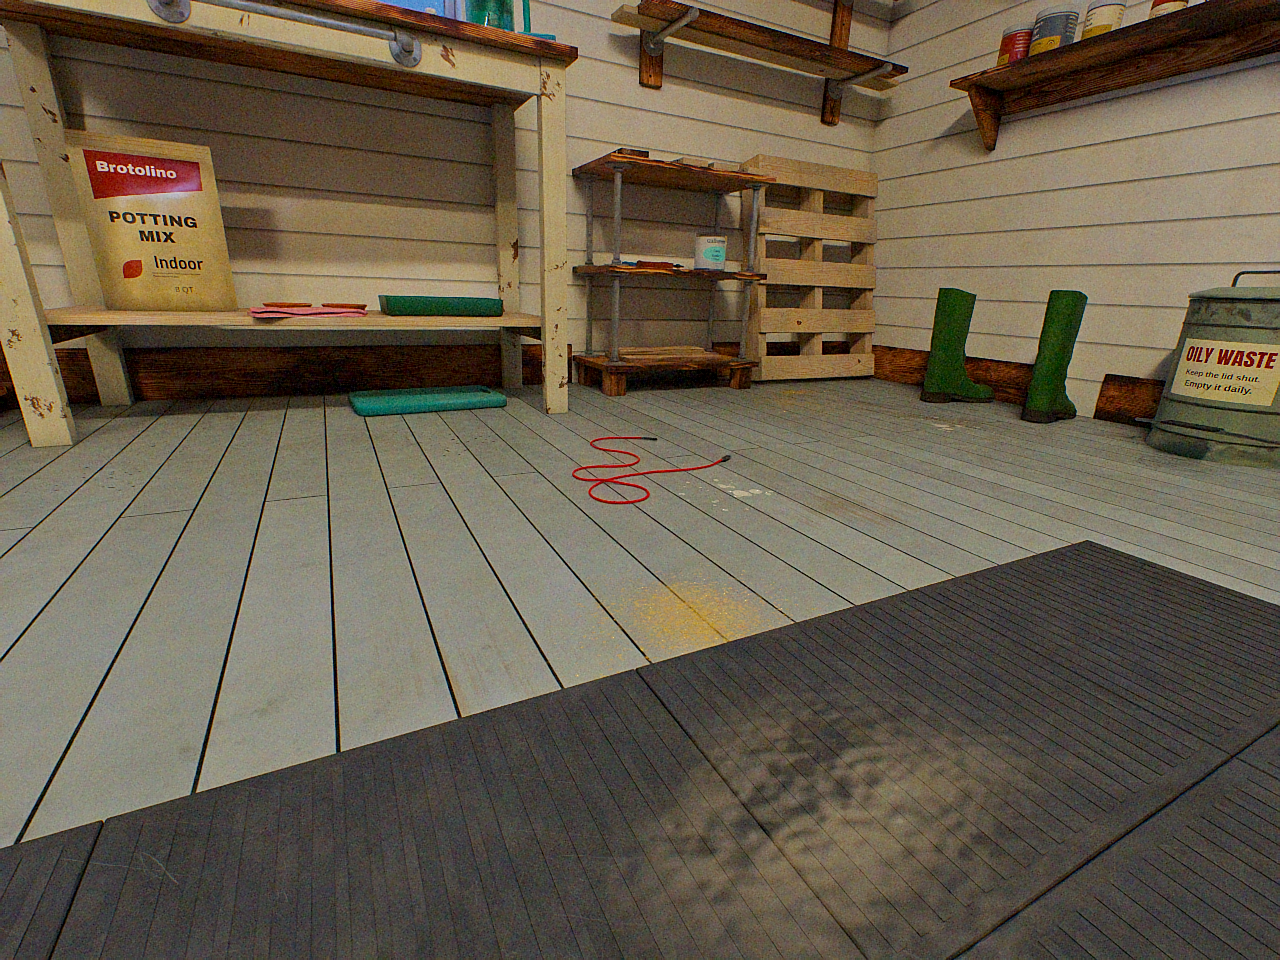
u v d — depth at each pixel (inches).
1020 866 14.53
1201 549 34.55
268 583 26.90
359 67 58.19
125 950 12.03
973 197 83.48
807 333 94.23
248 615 24.32
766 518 36.82
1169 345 65.96
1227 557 33.57
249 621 23.91
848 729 18.90
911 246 93.07
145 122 57.39
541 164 56.64
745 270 80.92
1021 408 78.07
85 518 33.13
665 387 84.25
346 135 64.89
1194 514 40.37
